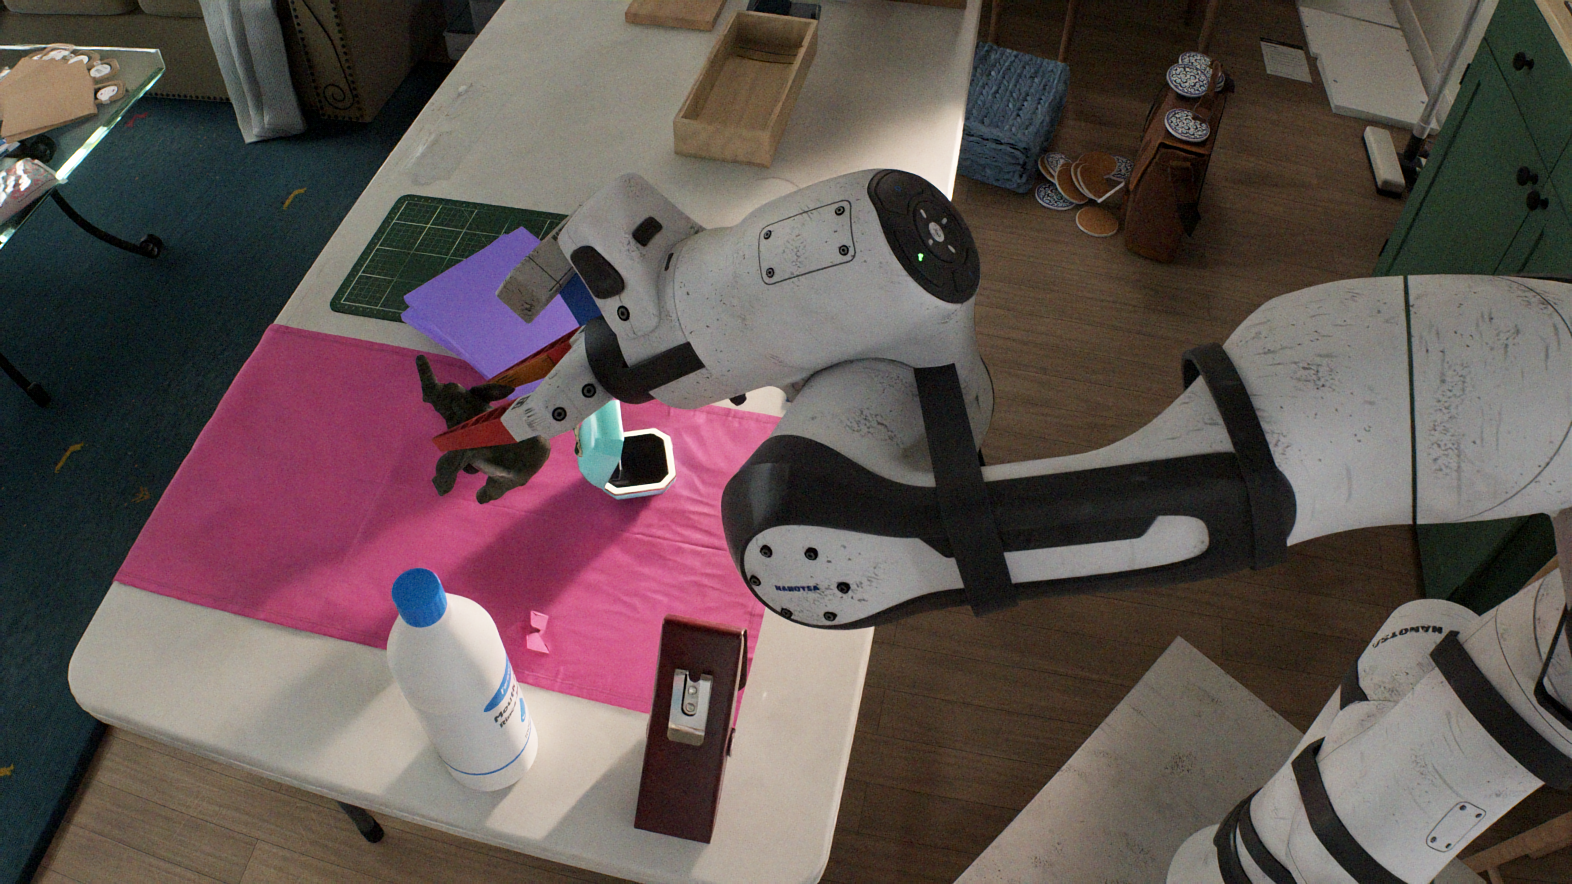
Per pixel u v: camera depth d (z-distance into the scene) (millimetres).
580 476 1146
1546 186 1556
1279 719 1081
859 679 1008
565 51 1645
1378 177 2648
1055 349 2281
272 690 987
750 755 960
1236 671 1818
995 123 2522
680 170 1460
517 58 1635
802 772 950
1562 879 1552
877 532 481
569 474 1147
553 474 1147
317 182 2607
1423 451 411
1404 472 419
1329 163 2725
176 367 2226
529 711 983
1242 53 3048
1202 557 444
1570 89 1494
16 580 1888
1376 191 2654
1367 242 2529
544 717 980
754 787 942
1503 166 1729
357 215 1406
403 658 779
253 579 1061
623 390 626
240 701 979
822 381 556
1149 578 457
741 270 534
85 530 1963
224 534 1094
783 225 522
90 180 2643
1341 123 2847
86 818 1617
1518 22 1681
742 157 1459
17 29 2728
